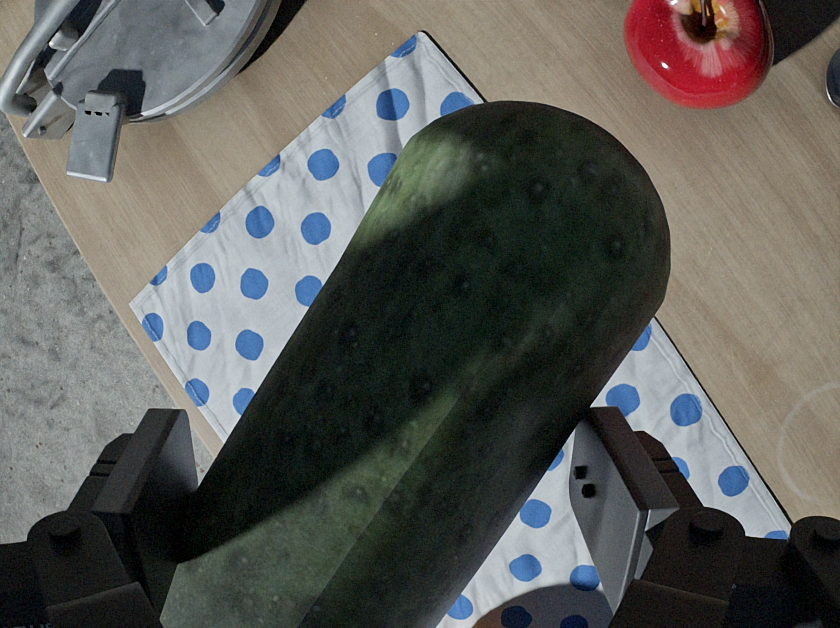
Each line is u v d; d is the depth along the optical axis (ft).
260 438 0.382
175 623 0.367
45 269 4.481
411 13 1.314
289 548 0.357
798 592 0.281
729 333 1.234
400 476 0.353
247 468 0.379
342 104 1.364
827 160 1.150
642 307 0.384
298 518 0.358
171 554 0.374
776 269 1.199
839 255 1.164
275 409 0.384
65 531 0.281
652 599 0.240
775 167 1.179
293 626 0.355
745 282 1.217
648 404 1.283
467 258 0.356
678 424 1.272
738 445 1.247
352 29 1.346
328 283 0.411
